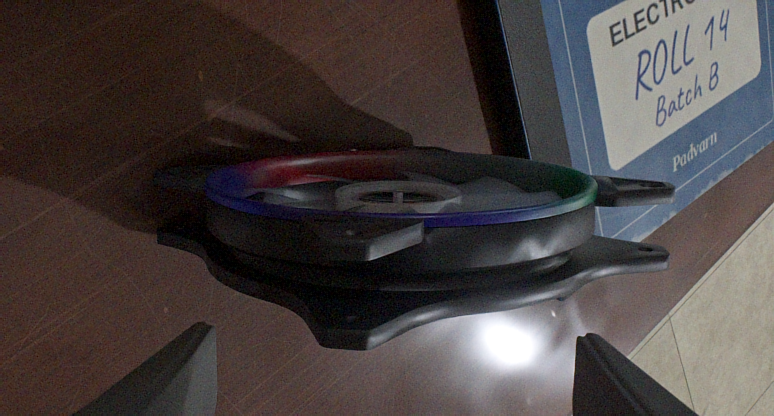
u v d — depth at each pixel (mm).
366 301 170
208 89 250
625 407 81
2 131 217
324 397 300
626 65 353
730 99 409
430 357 330
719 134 409
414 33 295
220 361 270
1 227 221
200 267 259
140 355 252
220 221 197
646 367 2030
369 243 149
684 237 429
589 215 197
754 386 2399
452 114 314
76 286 236
